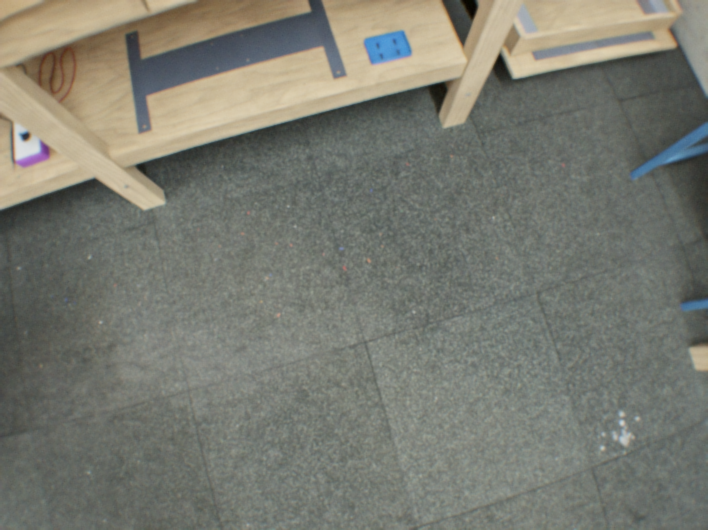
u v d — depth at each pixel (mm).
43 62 969
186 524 1038
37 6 489
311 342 1119
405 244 1163
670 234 1148
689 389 1064
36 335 1141
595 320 1109
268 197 1199
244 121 933
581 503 1020
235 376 1107
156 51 960
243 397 1097
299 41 950
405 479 1048
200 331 1132
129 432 1085
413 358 1104
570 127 1217
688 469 1023
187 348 1124
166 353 1123
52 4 496
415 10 962
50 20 519
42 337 1139
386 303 1133
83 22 543
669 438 1042
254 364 1112
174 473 1063
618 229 1155
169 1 560
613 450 1043
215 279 1158
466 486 1040
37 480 1063
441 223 1171
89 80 952
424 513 1030
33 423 1094
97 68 958
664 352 1086
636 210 1164
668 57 1261
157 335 1133
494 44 874
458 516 1026
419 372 1097
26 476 1066
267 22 966
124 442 1081
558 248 1149
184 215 1195
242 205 1196
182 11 981
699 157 1191
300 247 1169
